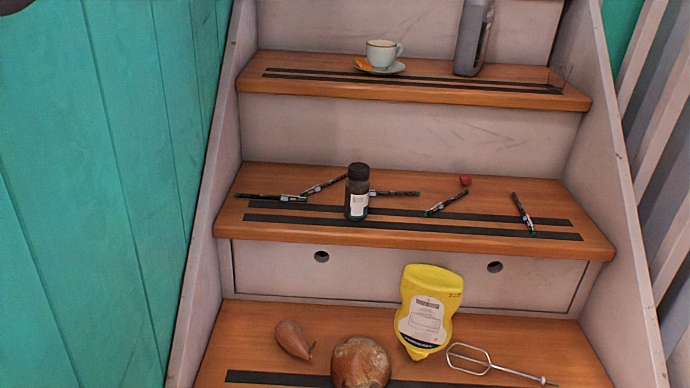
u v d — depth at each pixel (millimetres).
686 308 782
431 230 803
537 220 850
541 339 848
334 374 725
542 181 988
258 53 1066
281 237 790
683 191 805
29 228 351
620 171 793
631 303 740
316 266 846
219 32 843
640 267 734
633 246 746
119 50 474
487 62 1104
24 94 337
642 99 930
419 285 681
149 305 593
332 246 821
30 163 348
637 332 721
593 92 889
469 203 892
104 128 454
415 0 1039
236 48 890
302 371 760
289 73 937
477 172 998
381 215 839
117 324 507
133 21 501
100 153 449
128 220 523
